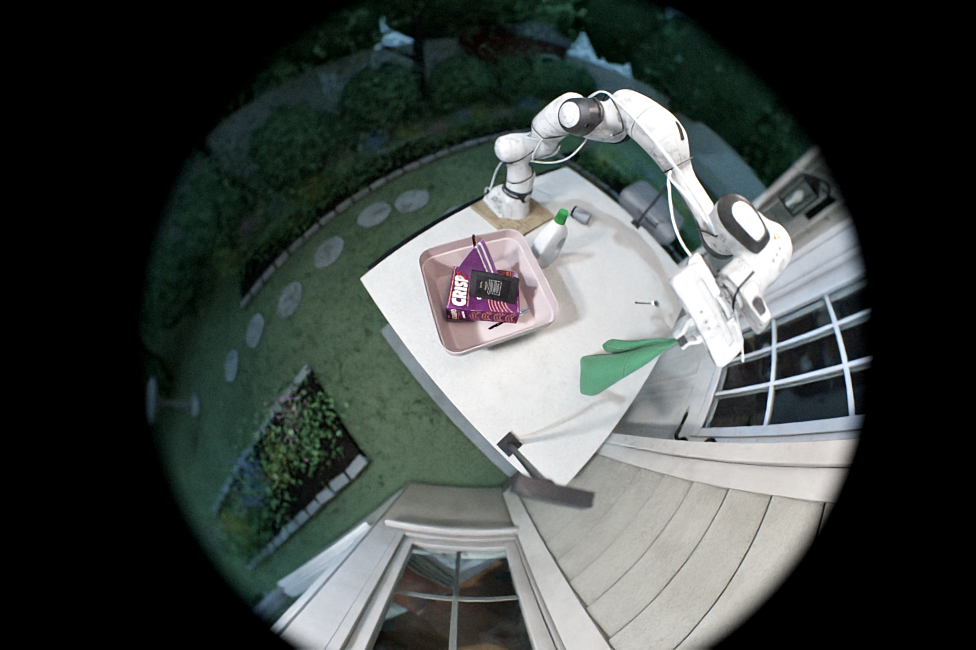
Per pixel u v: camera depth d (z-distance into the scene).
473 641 0.734
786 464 0.127
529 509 0.851
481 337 0.692
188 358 0.889
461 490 1.238
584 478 0.781
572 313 0.811
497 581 1.065
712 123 2.362
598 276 0.880
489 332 0.700
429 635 0.706
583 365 0.615
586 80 2.965
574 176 1.096
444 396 1.467
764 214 0.580
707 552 0.160
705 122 2.542
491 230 0.872
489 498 1.136
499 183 2.140
